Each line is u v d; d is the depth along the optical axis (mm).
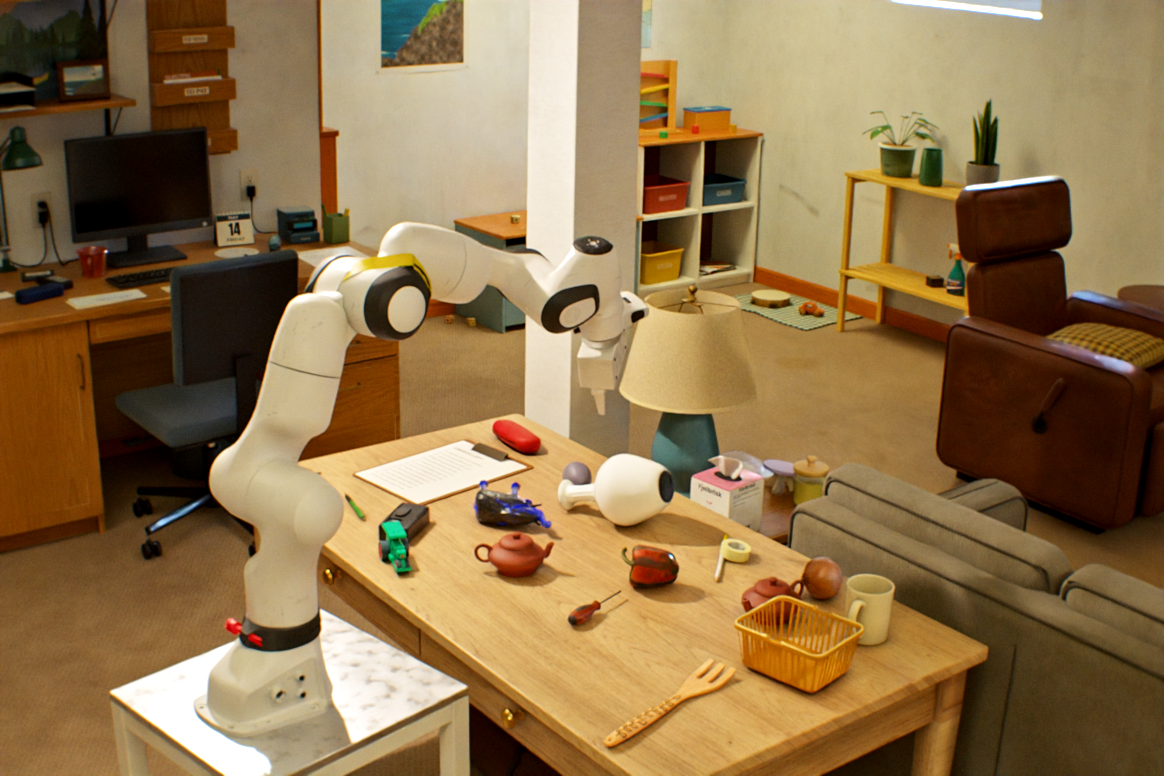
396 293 2100
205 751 2077
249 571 2147
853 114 6967
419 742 3428
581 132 3133
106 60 4603
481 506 2792
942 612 2540
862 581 2416
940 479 5110
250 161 5166
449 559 2658
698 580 2601
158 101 4814
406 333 2130
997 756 2475
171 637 3870
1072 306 5296
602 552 2705
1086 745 2318
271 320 4219
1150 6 5550
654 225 7620
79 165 4600
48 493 4317
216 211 5138
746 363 3205
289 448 2160
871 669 2301
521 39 6833
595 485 2789
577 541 2749
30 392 4198
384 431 5022
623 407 3423
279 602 2145
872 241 7020
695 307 3340
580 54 3075
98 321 4277
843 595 2553
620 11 3108
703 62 7555
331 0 6181
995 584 2487
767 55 7364
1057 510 4688
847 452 5347
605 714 2159
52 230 4669
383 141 6534
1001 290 4993
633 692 2223
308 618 2182
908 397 5967
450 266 2222
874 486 2755
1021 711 2424
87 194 4637
